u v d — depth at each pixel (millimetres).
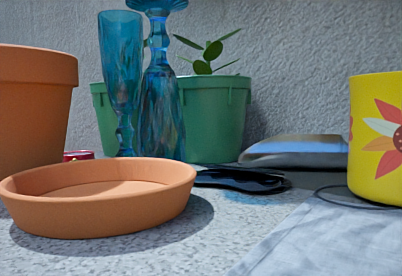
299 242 190
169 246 191
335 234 200
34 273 162
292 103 505
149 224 215
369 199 257
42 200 191
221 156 446
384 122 241
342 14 454
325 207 252
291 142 439
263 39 520
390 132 238
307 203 262
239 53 545
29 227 206
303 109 496
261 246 185
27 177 272
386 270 157
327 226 213
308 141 434
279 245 186
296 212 241
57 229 199
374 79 243
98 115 526
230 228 217
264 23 516
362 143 258
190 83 422
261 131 537
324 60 473
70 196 271
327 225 215
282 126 517
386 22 427
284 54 504
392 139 238
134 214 204
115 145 518
